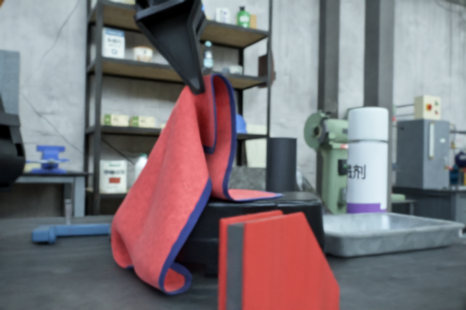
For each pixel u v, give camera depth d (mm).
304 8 3584
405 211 3714
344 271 396
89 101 2753
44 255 439
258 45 3373
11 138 455
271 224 205
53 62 2665
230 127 355
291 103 3529
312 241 242
